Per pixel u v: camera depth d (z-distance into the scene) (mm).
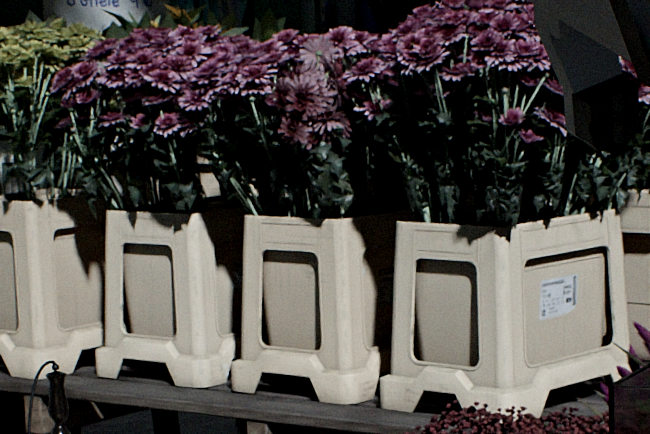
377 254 3287
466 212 3253
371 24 8639
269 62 3160
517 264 3000
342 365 3224
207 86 3187
